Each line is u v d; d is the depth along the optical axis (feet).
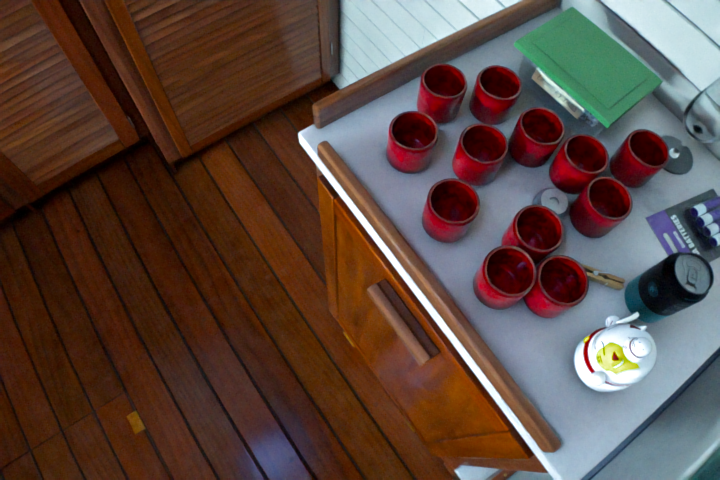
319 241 5.099
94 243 5.067
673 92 2.228
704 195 2.101
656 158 2.048
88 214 5.185
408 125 2.088
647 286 1.732
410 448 4.352
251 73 4.662
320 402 4.498
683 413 2.206
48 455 4.247
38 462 4.219
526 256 1.780
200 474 4.235
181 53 3.952
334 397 4.517
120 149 5.052
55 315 4.756
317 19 4.587
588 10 2.395
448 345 2.062
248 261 5.007
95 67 4.079
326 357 4.656
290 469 4.269
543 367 1.812
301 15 4.416
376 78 2.126
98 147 4.852
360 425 4.424
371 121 2.216
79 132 4.538
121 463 4.250
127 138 4.989
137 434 4.351
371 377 4.592
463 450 2.820
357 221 2.271
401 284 2.161
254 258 5.020
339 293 3.624
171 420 4.408
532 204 2.052
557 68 2.056
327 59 5.122
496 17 2.283
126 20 3.394
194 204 5.241
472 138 2.075
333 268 3.209
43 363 4.570
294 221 5.179
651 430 2.313
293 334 4.734
